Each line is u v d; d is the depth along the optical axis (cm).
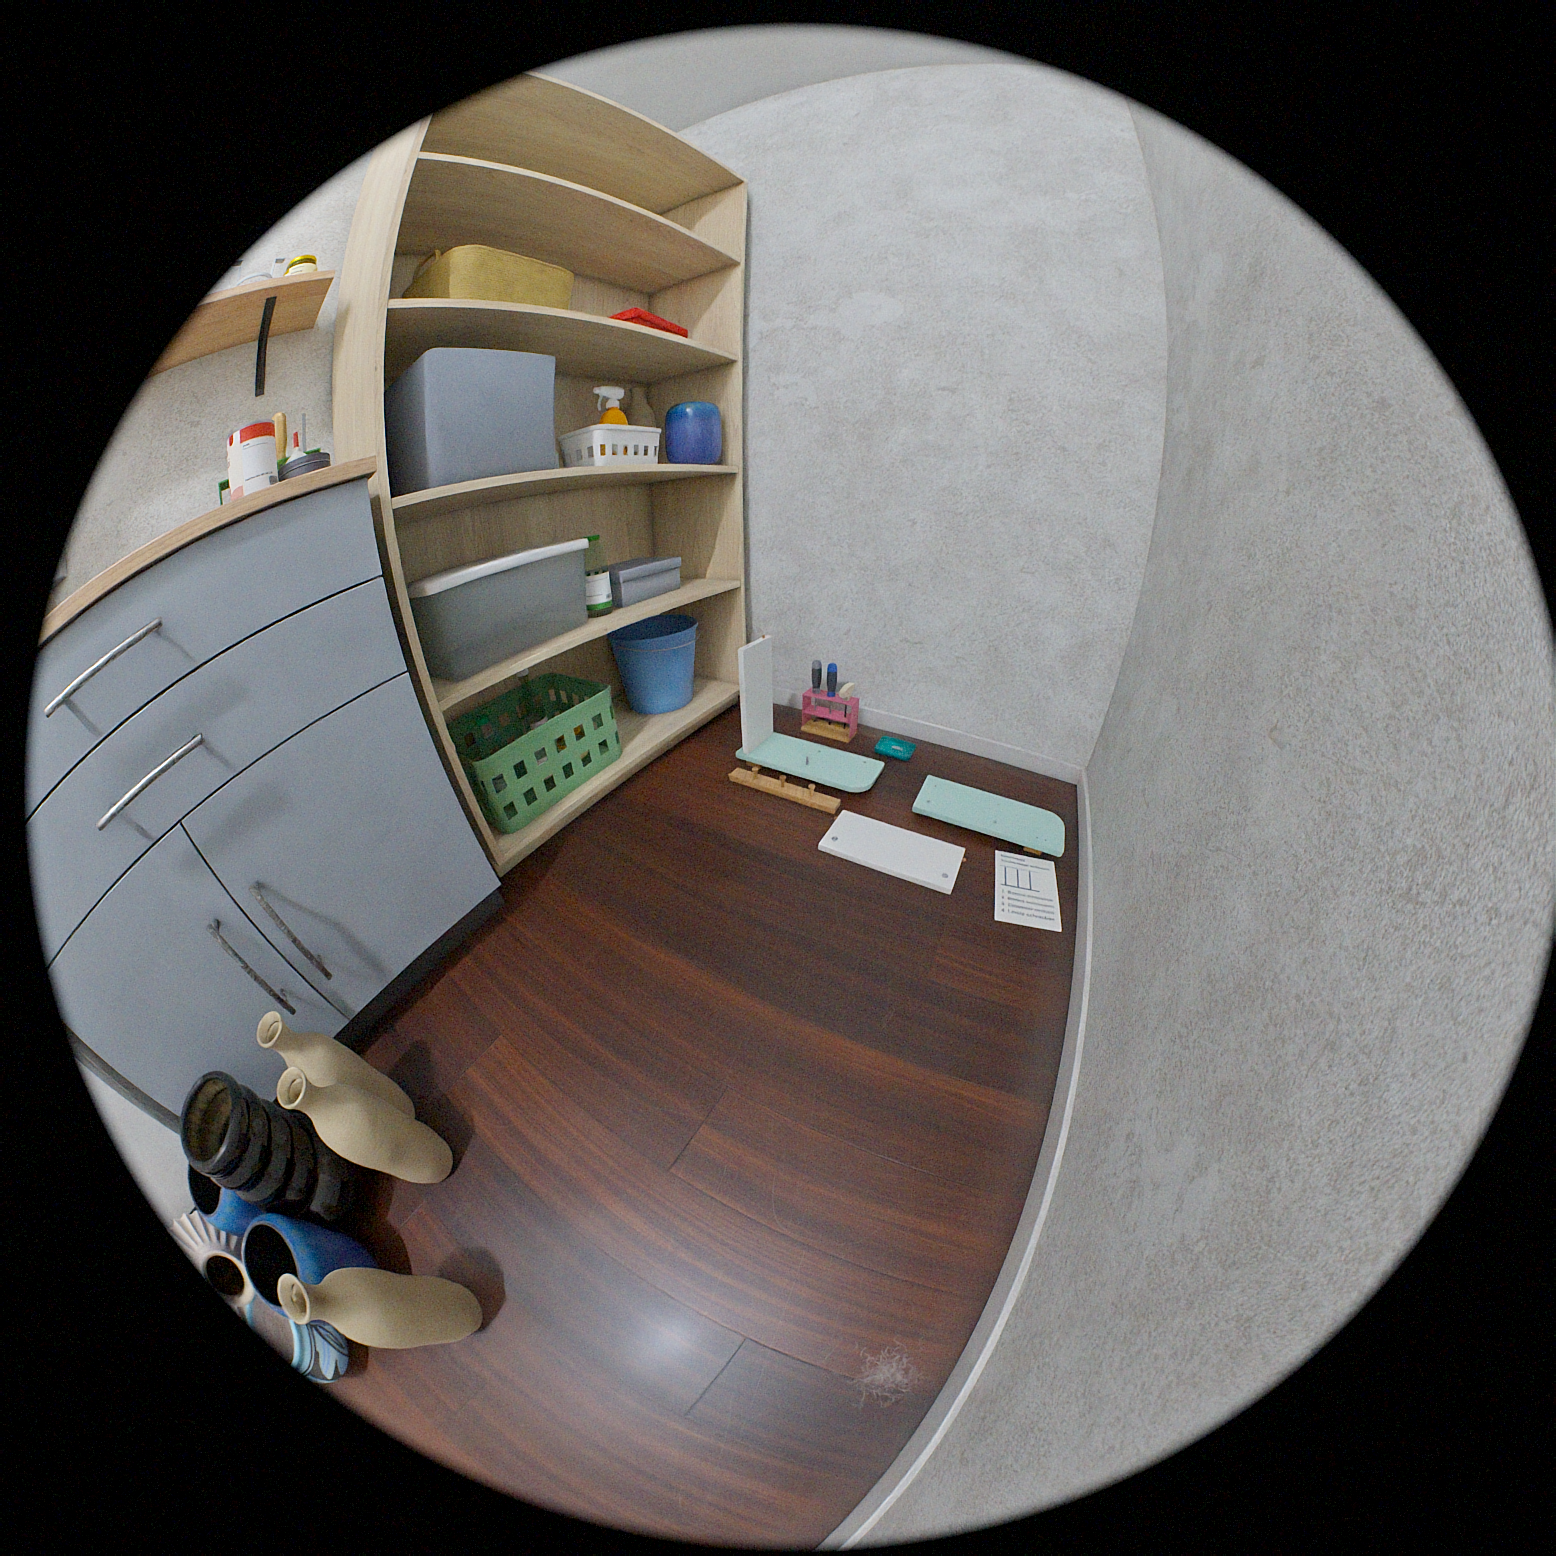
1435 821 7.6
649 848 98.5
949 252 54.1
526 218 29.0
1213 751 42.3
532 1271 28.7
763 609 142.2
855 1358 23.2
